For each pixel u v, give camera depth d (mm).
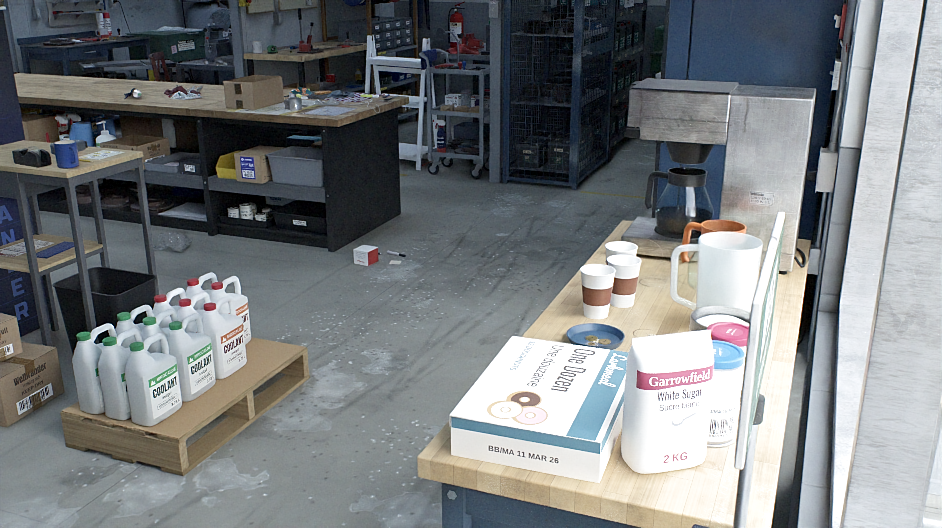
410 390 3592
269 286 4726
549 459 1408
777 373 1757
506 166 6817
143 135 6353
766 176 2232
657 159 4085
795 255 2450
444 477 1457
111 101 5587
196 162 5502
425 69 7104
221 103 5507
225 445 3189
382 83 8777
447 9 9566
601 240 5487
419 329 4180
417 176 7089
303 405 3473
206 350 3240
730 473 1417
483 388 1535
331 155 5109
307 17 8228
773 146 2203
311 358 3879
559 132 7321
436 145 7461
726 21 3791
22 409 3373
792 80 3766
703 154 2341
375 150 5600
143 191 3703
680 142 2322
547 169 6784
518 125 7136
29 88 6142
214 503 2851
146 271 4953
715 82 2381
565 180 6958
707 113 2238
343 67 8937
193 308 3366
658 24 8800
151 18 9928
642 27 8328
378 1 8629
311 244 5376
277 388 3573
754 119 2200
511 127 6985
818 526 1499
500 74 6604
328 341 4050
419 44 9812
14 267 3587
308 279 4829
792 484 2951
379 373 3739
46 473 3017
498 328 4190
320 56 7412
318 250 5305
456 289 4682
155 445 3002
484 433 1434
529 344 1709
